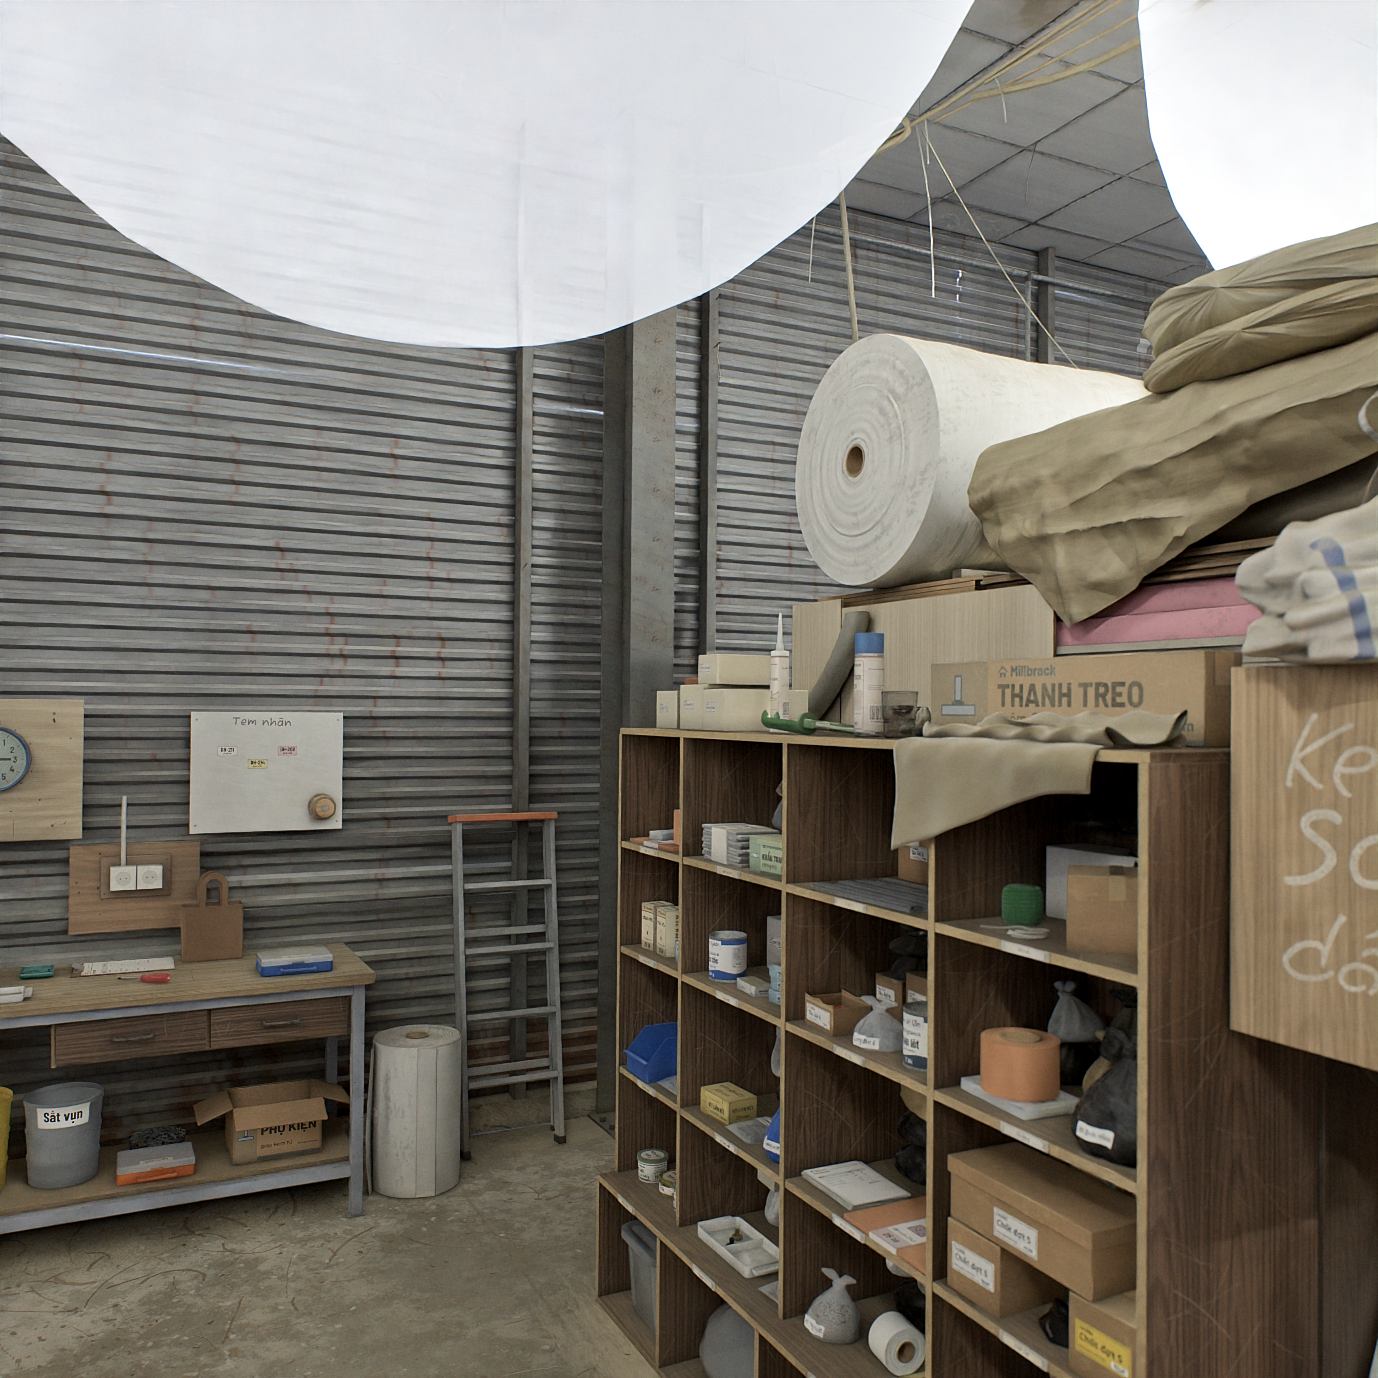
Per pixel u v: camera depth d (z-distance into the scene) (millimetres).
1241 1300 1884
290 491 4725
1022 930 2109
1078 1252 1936
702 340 5516
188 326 4547
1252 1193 1897
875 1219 2488
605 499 5206
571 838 5247
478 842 5058
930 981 2258
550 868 4962
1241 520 2416
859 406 3445
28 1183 3906
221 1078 4573
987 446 3202
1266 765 1809
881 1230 2434
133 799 4443
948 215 5994
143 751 4466
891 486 3301
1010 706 2481
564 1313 3485
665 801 3657
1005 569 3468
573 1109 5135
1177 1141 1823
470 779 5044
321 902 4749
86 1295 3566
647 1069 3412
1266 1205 1912
